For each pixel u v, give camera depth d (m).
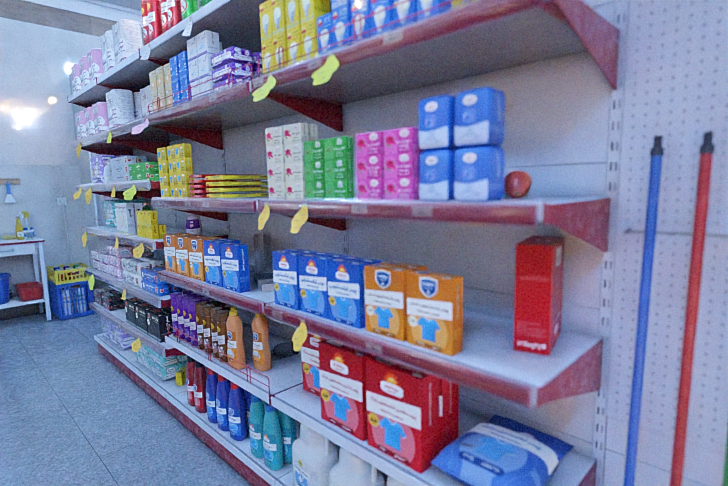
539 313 1.036
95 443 2.178
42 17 4.391
